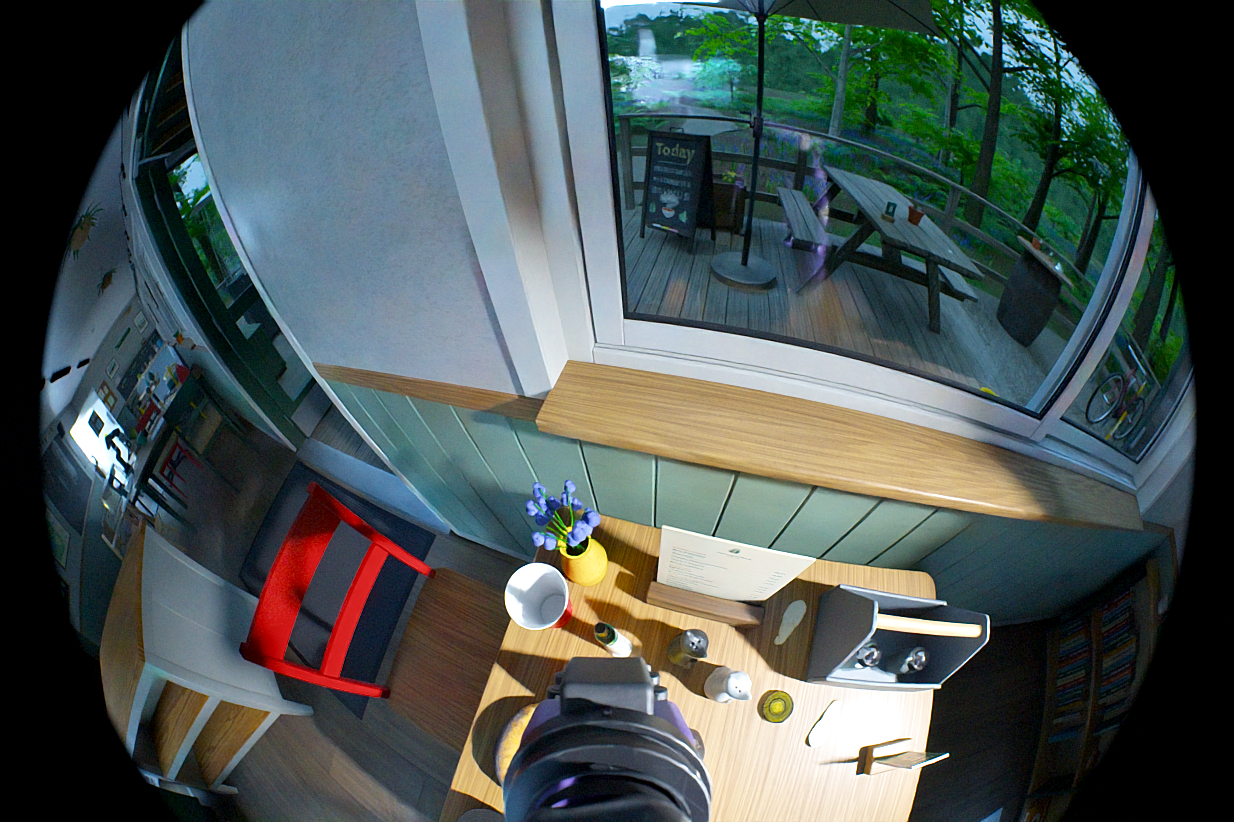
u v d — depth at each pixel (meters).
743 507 0.507
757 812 0.262
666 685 0.394
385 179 0.246
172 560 0.494
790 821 0.241
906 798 0.201
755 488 0.459
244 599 0.862
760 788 0.285
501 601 0.752
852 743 0.294
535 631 0.451
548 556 0.520
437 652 0.672
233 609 0.746
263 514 1.421
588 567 0.433
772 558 0.290
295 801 0.476
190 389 1.071
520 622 0.367
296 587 0.429
